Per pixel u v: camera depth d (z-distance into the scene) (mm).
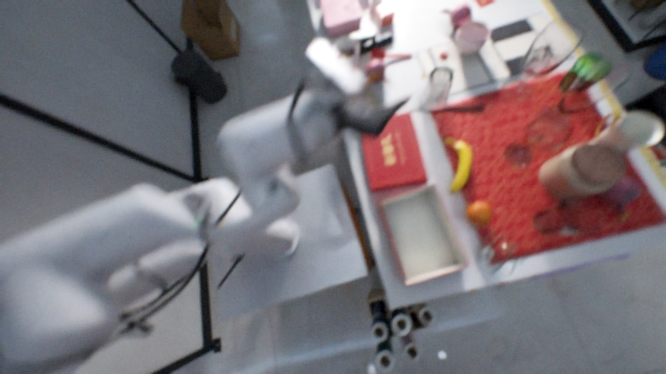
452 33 890
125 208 293
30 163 903
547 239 669
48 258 260
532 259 661
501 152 750
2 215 799
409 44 903
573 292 1346
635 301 1298
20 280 247
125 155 1289
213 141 1938
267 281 770
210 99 1989
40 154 939
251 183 352
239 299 766
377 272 1511
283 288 757
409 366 1357
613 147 594
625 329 1272
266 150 293
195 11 2041
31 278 251
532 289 1376
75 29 1205
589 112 746
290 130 293
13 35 955
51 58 1065
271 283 766
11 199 829
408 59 886
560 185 646
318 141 331
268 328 1509
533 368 1281
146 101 1531
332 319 1474
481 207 665
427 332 1389
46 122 978
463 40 790
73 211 995
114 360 998
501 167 737
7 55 920
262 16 2234
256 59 2106
